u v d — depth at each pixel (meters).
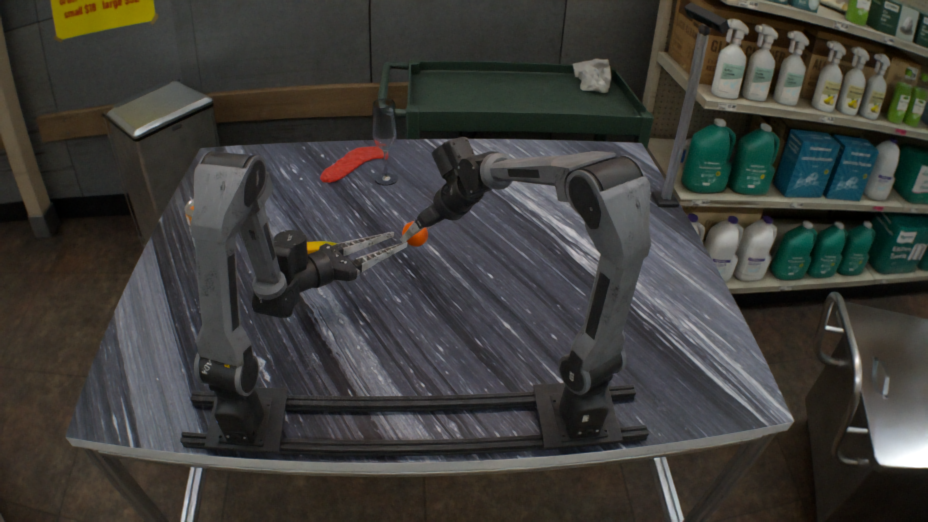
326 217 1.342
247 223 0.798
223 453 0.836
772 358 2.058
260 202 0.756
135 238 2.471
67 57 2.032
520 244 1.293
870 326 1.463
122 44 2.054
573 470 1.690
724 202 1.946
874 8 1.516
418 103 1.807
